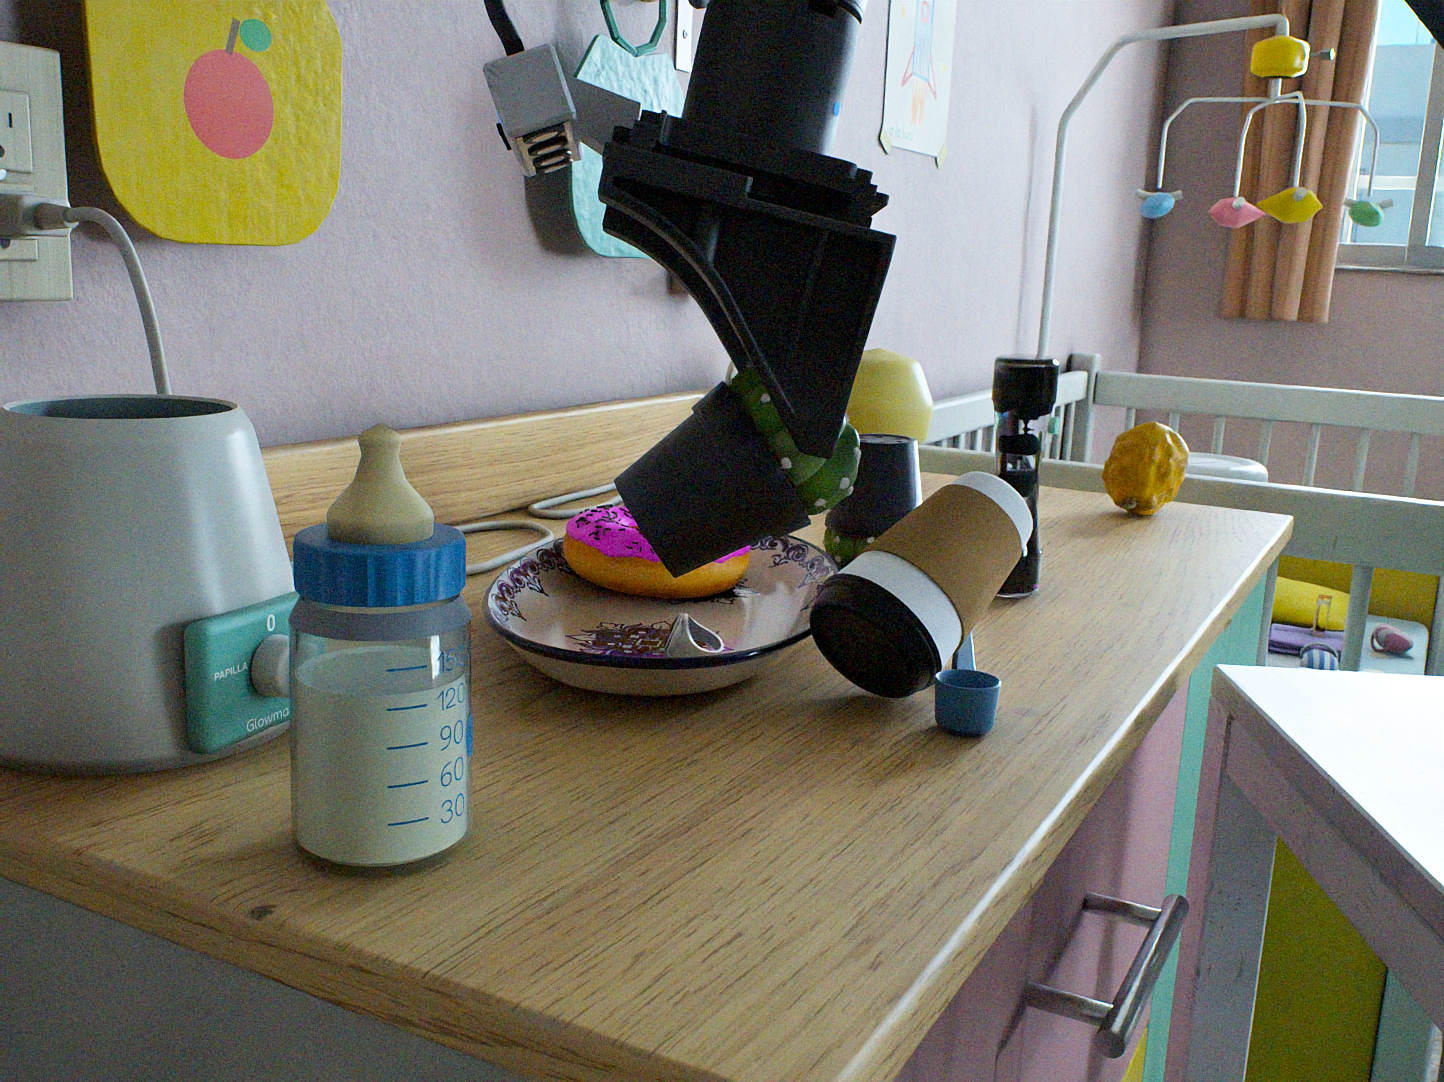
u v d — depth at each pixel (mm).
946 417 1797
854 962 387
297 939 391
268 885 417
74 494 484
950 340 1897
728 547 511
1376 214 1960
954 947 401
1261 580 1127
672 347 1234
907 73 1626
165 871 423
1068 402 2357
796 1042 347
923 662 589
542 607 707
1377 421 2254
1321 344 2829
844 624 604
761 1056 340
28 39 659
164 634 494
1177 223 2922
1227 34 2817
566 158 530
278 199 763
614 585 731
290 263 824
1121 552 966
